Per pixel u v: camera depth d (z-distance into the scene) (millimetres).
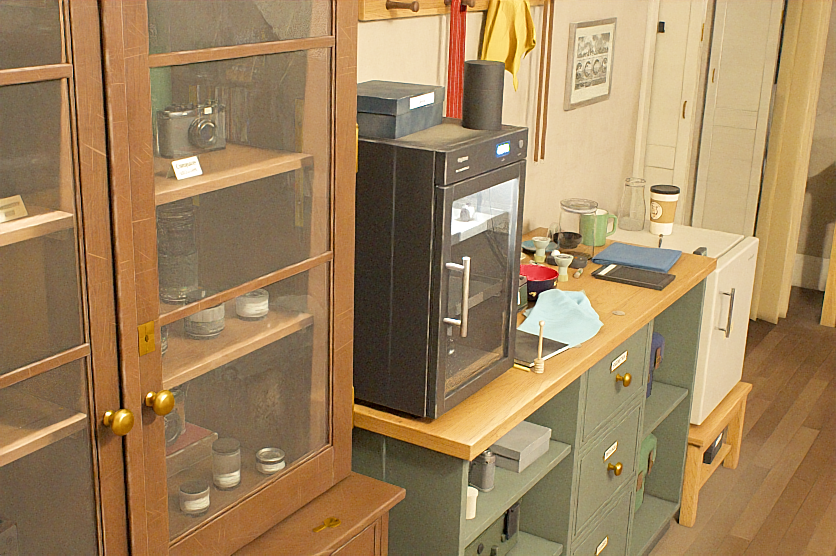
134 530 1432
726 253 3292
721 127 4931
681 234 3486
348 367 1824
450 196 1844
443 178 1820
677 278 2863
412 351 1940
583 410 2407
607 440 2587
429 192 1841
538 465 2311
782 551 3220
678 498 3265
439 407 1953
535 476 2265
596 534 2648
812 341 4926
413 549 2038
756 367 4604
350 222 1749
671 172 3971
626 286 2784
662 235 3427
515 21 2726
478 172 1914
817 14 4549
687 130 3897
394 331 1951
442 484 1964
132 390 1380
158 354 1422
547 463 2322
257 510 1677
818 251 5626
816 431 4019
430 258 1873
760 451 3847
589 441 2479
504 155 1989
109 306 1332
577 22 3257
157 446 1453
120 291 1331
